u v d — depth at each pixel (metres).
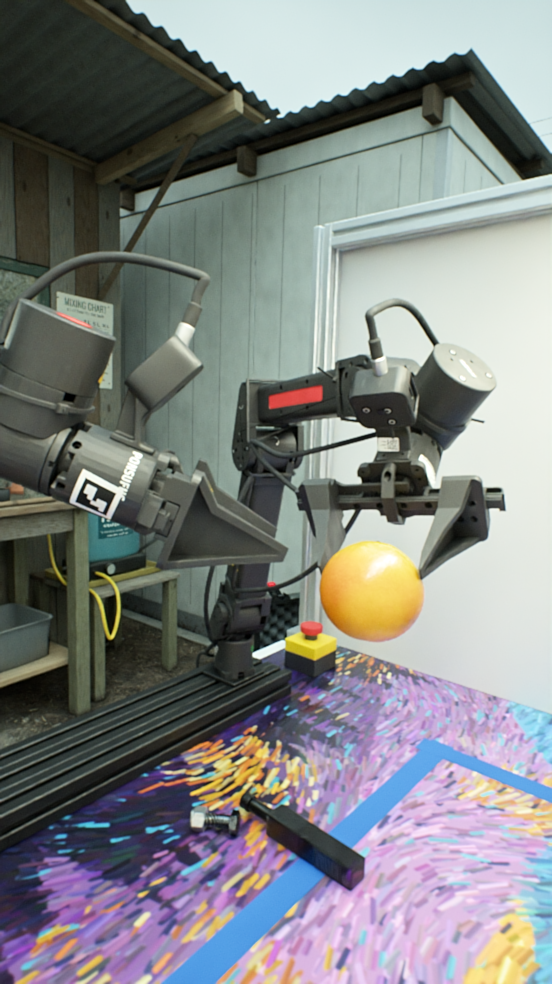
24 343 0.355
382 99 2.281
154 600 3.400
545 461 0.902
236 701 0.864
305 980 0.477
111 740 0.743
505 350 0.926
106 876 0.577
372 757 0.795
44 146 2.515
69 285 2.662
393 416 0.470
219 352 2.928
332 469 1.154
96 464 0.375
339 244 1.057
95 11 1.773
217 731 0.839
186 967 0.485
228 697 0.866
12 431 0.367
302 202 2.560
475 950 0.509
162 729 0.772
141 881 0.573
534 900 0.565
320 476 1.126
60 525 2.169
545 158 2.834
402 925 0.532
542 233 0.878
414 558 1.057
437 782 0.744
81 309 2.721
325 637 1.077
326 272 1.078
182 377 0.377
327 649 1.054
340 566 0.412
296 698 0.955
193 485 0.340
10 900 0.546
